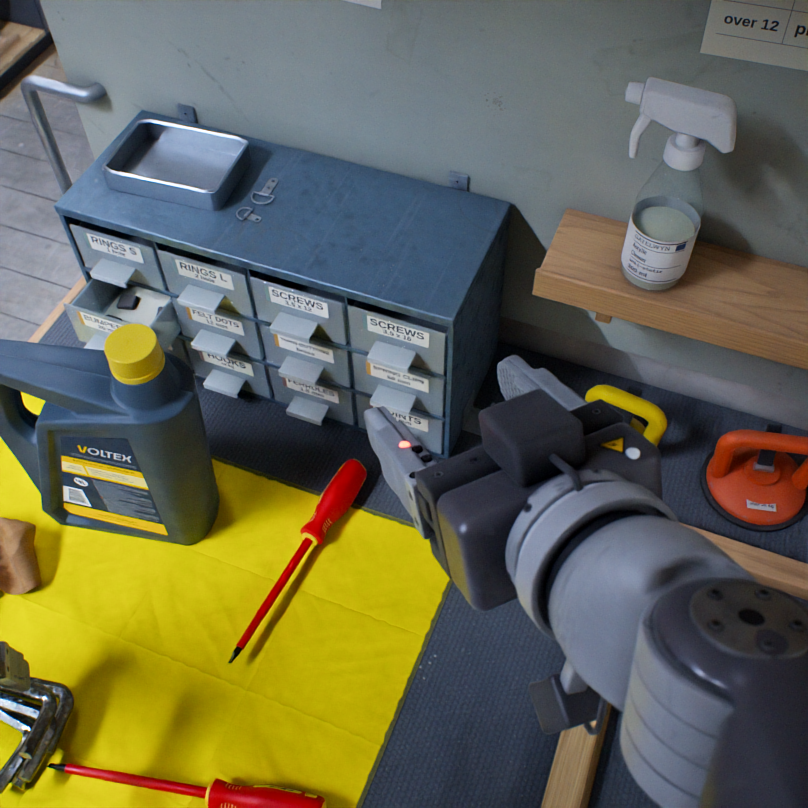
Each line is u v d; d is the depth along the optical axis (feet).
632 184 2.925
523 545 1.198
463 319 2.966
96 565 3.226
